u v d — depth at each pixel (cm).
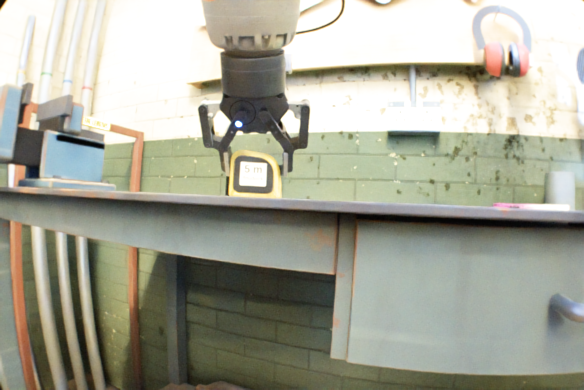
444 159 83.7
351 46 86.7
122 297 120.5
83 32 121.5
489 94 79.7
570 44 70.4
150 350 114.8
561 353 17.4
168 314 103.4
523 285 18.9
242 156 42.3
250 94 33.5
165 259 113.0
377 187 89.5
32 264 106.6
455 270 20.6
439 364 20.5
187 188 110.8
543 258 18.5
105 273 124.4
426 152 85.4
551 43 72.7
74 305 125.9
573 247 17.7
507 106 77.9
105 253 124.6
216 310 105.0
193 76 104.4
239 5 26.6
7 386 44.7
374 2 84.8
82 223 34.7
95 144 56.9
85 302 112.9
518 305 18.9
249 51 30.5
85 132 54.8
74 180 52.8
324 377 91.7
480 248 20.1
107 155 126.5
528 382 71.2
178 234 29.5
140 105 121.2
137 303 114.8
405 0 81.7
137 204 31.5
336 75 94.8
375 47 84.4
